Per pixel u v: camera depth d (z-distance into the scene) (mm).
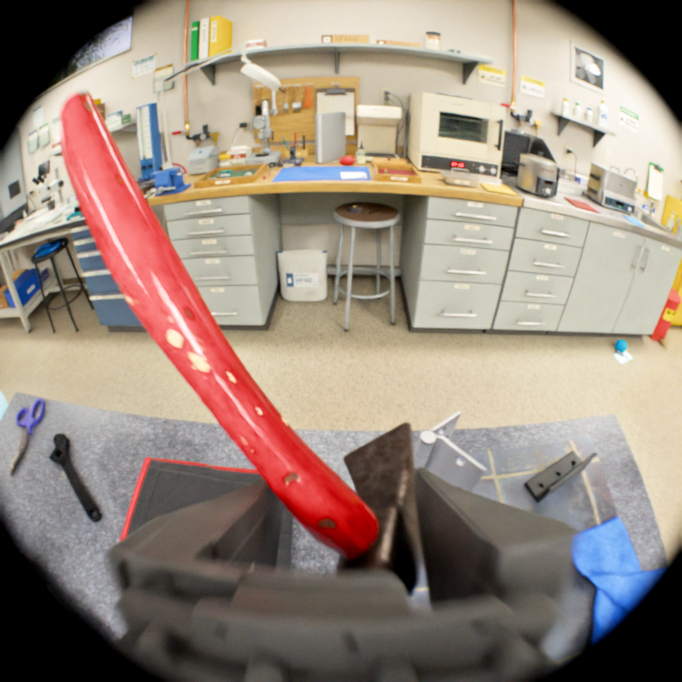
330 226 2400
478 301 1890
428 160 1663
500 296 1883
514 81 1646
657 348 2037
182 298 100
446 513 92
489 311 1928
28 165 1816
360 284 2563
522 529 66
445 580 84
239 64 1667
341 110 1850
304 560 358
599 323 1959
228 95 1800
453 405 1698
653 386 1724
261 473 106
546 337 2124
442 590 85
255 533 92
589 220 1545
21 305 1953
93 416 499
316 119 1662
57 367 1802
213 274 1801
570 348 2037
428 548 105
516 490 424
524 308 1909
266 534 102
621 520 351
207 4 1323
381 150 1964
